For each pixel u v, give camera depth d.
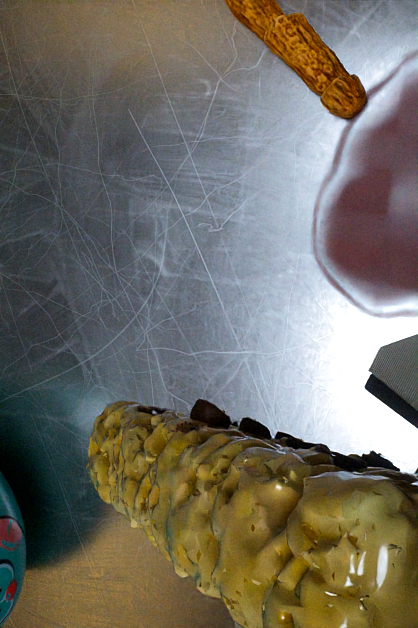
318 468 0.061
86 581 0.350
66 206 0.314
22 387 0.340
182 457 0.078
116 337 0.318
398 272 0.271
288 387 0.295
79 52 0.299
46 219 0.319
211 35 0.278
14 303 0.333
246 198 0.287
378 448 0.287
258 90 0.277
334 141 0.271
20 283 0.330
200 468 0.071
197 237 0.297
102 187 0.307
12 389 0.342
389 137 0.263
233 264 0.294
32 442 0.344
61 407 0.334
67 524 0.347
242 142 0.283
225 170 0.287
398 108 0.260
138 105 0.294
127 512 0.094
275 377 0.296
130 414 0.105
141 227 0.304
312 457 0.066
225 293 0.297
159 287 0.306
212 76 0.282
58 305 0.325
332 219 0.276
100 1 0.291
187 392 0.311
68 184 0.312
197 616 0.332
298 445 0.092
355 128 0.267
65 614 0.359
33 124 0.312
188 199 0.295
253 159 0.283
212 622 0.330
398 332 0.276
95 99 0.300
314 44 0.254
